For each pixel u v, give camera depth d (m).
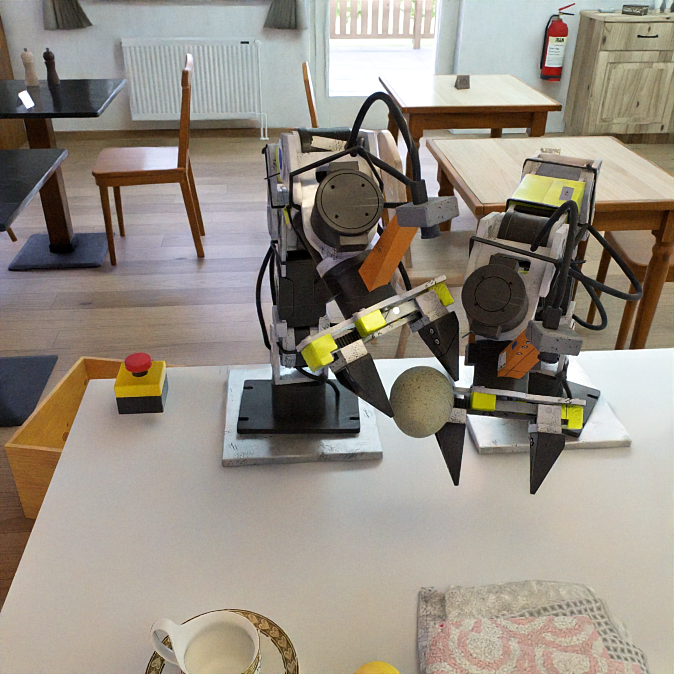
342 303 0.647
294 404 1.028
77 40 4.908
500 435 1.025
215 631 0.706
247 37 4.962
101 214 3.940
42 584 0.808
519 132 5.521
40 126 3.147
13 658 0.727
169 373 1.189
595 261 3.449
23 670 0.716
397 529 0.885
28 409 2.355
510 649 0.668
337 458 0.991
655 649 0.742
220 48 4.924
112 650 0.736
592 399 1.088
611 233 2.567
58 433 2.060
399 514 0.907
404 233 0.582
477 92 3.237
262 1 4.886
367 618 0.772
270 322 2.902
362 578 0.819
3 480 2.077
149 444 1.024
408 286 0.809
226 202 4.122
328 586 0.809
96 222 3.836
